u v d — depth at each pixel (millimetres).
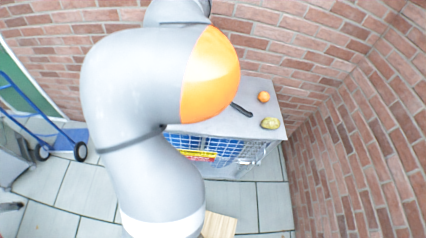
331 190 923
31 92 1130
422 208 374
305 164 1257
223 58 185
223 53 189
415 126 469
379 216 556
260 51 832
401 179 496
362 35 669
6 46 699
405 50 512
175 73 160
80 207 1066
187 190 195
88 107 163
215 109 203
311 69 901
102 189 1193
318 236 922
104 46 159
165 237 172
